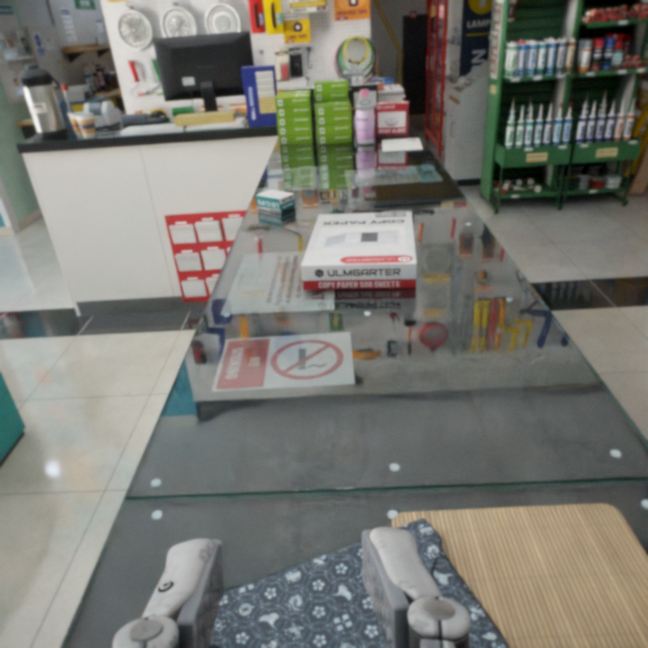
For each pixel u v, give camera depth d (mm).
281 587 485
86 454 2210
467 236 1261
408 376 795
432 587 117
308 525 574
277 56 3993
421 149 2027
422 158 1948
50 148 2776
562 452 641
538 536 527
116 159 2829
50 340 3066
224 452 680
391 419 714
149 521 593
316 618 457
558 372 779
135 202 2945
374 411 731
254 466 655
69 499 2001
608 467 616
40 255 4282
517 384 761
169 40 2855
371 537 140
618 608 460
